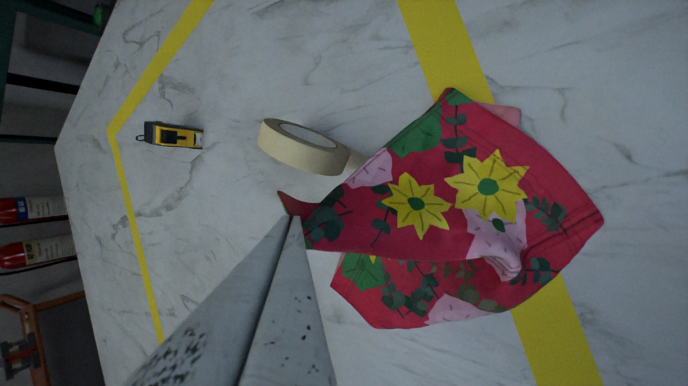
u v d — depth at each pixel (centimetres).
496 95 18.9
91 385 155.1
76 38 138.3
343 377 29.2
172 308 51.3
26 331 134.1
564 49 16.7
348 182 17.8
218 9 35.2
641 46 14.9
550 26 16.9
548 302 18.3
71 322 156.7
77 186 79.8
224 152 37.4
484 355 20.9
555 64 17.0
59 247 150.8
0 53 79.8
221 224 39.4
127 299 64.8
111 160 62.1
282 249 13.4
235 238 37.8
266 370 7.5
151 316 57.5
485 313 19.3
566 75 16.7
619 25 15.3
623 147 15.6
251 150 34.1
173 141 36.6
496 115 18.6
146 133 36.8
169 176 47.0
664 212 15.0
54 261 159.0
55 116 180.5
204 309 9.1
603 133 16.1
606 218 16.3
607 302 16.7
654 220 15.2
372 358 26.8
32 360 114.8
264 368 7.5
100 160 66.3
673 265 15.0
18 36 128.1
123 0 50.8
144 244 55.9
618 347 16.6
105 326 77.2
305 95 28.4
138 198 55.4
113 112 58.7
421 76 21.6
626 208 15.8
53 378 144.9
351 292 27.0
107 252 69.9
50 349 147.2
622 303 16.3
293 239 12.9
